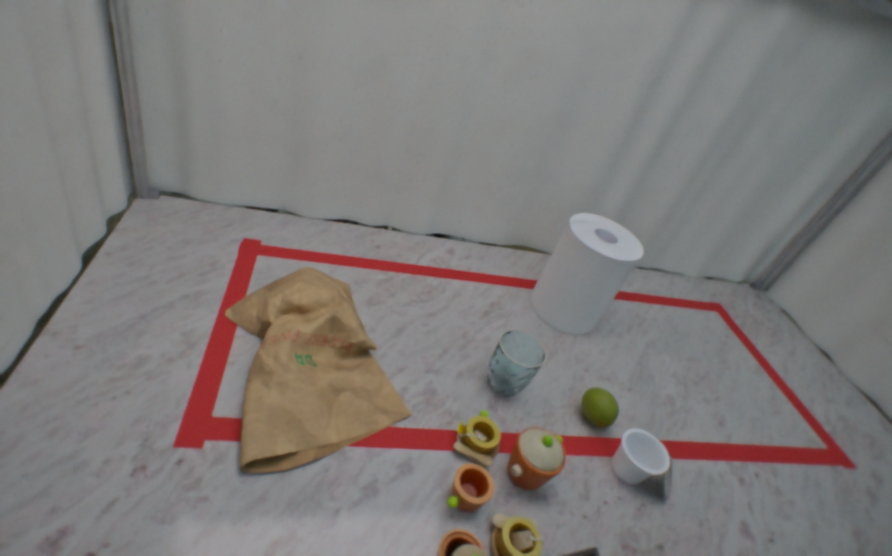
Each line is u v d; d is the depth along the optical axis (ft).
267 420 2.056
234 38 2.674
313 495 1.965
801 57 3.159
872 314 3.647
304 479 2.006
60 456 1.826
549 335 3.162
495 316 3.166
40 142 2.045
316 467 2.060
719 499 2.494
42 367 2.077
